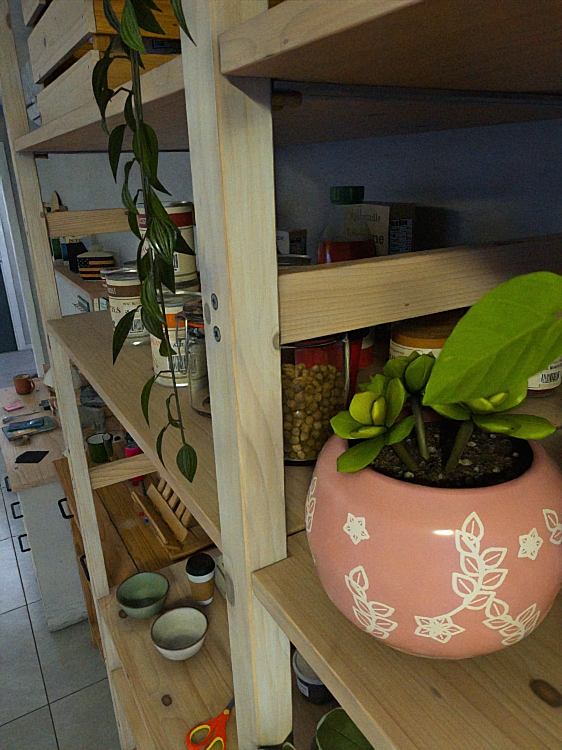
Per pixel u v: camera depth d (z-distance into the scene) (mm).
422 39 212
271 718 435
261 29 236
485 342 91
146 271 253
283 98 306
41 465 2285
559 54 251
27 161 981
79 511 1223
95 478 1228
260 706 425
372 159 938
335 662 308
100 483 1238
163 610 1260
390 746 264
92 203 2705
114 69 604
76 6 600
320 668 314
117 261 2434
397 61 255
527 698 283
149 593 1295
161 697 1051
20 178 983
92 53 590
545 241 461
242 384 335
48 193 3706
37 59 832
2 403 2932
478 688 290
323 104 415
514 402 266
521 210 717
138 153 244
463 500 256
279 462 367
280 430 359
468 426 281
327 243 700
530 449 321
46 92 824
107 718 2017
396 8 171
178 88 322
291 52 227
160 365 708
